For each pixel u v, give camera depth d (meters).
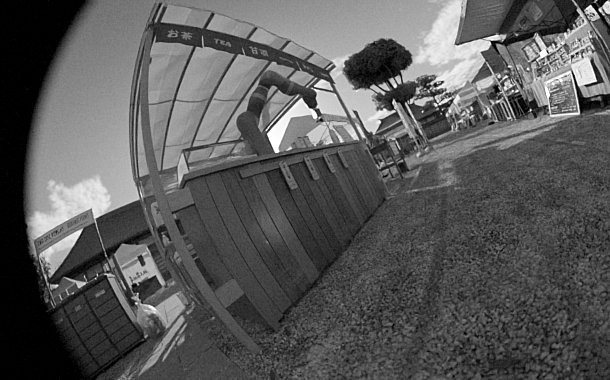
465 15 1.725
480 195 1.154
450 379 0.260
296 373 0.438
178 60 0.868
